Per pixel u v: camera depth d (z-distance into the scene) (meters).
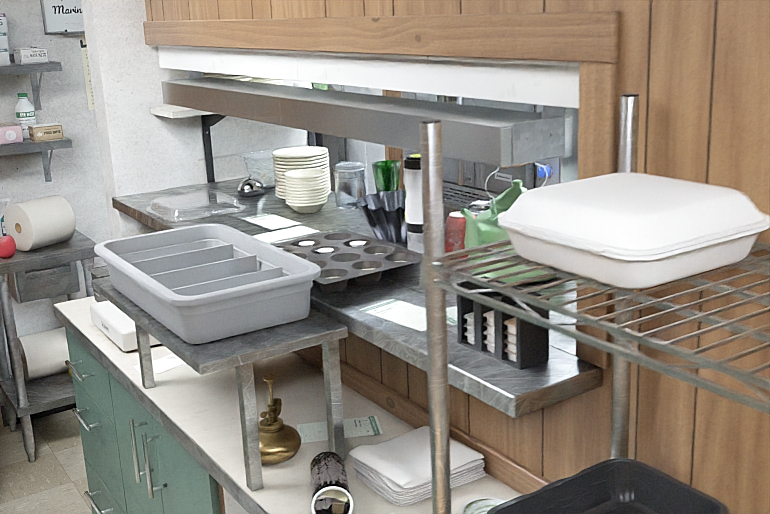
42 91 3.889
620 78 1.264
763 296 0.904
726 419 1.217
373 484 1.642
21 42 3.805
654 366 0.813
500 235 1.778
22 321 4.039
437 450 1.151
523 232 1.023
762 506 1.194
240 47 2.249
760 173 1.106
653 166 1.243
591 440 1.450
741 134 1.119
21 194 3.928
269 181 2.876
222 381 2.157
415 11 1.637
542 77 1.427
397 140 1.649
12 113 3.842
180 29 2.559
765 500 1.188
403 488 1.583
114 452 2.573
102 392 2.563
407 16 1.639
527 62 1.413
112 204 2.858
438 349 1.113
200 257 1.970
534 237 1.021
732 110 1.123
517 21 1.397
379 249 2.019
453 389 1.756
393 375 1.939
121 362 2.304
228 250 2.002
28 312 4.045
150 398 2.084
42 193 3.974
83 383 2.749
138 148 2.882
